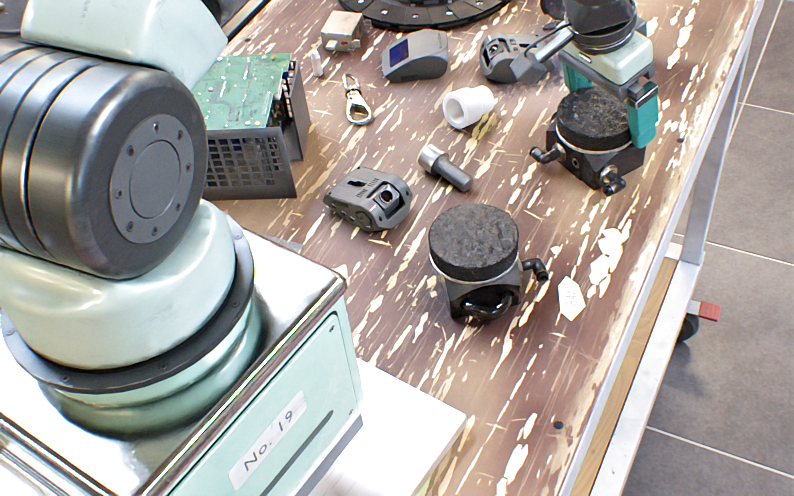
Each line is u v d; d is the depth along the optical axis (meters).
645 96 0.934
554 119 1.065
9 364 0.594
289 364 0.603
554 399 0.839
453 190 1.039
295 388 0.620
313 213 1.034
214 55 0.541
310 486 0.714
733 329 1.831
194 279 0.531
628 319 0.901
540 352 0.876
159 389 0.556
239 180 1.037
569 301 0.914
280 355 0.586
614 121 0.992
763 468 1.622
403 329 0.910
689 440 1.674
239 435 0.582
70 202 0.444
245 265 0.591
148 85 0.470
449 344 0.892
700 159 1.107
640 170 1.033
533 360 0.870
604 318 0.896
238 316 0.565
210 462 0.565
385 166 1.077
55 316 0.505
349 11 1.297
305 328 0.600
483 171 1.056
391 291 0.945
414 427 0.810
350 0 1.303
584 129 0.989
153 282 0.510
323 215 1.030
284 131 1.084
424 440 0.800
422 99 1.157
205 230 0.542
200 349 0.548
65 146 0.442
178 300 0.527
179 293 0.525
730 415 1.700
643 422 1.490
